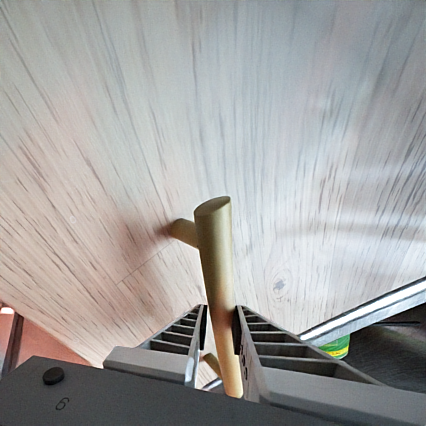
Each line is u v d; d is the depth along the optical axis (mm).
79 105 75
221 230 78
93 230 98
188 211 105
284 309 174
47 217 90
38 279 105
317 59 88
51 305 115
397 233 152
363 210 134
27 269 101
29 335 1219
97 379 54
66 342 134
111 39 70
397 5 88
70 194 88
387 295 190
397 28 92
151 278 123
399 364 463
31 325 1182
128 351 69
